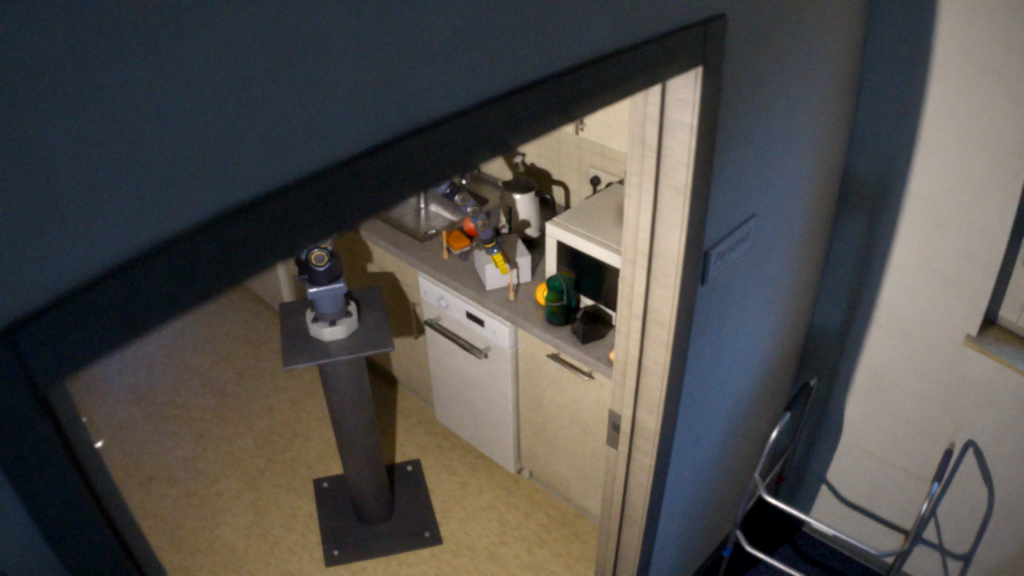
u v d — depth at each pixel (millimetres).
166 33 581
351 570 2698
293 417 3358
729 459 2287
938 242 1937
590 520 2879
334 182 772
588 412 2477
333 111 749
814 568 2622
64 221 576
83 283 612
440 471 3100
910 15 1707
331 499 2961
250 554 2741
